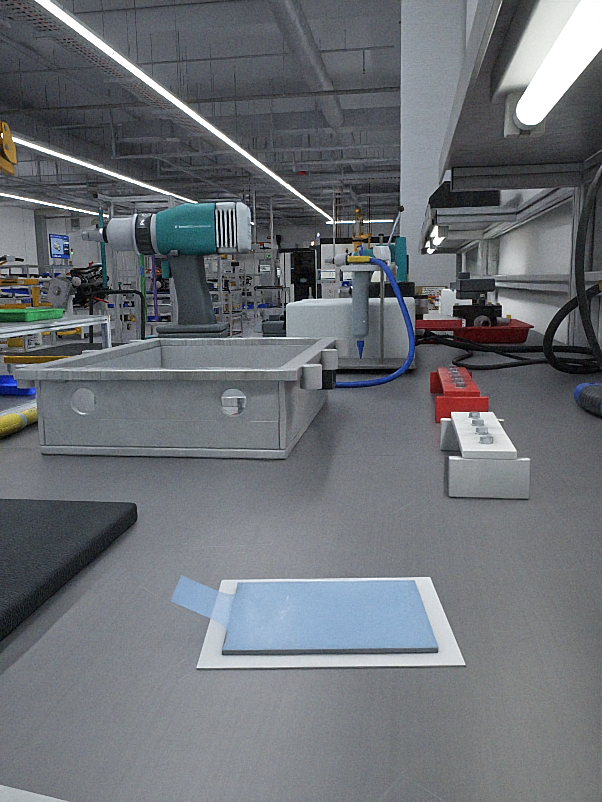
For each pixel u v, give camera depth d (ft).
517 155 3.932
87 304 46.772
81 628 0.916
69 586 1.045
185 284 3.010
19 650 0.864
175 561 1.131
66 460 1.797
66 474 1.664
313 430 2.101
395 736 0.688
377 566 1.096
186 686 0.780
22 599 0.927
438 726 0.702
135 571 1.095
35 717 0.729
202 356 2.685
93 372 1.760
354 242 68.314
